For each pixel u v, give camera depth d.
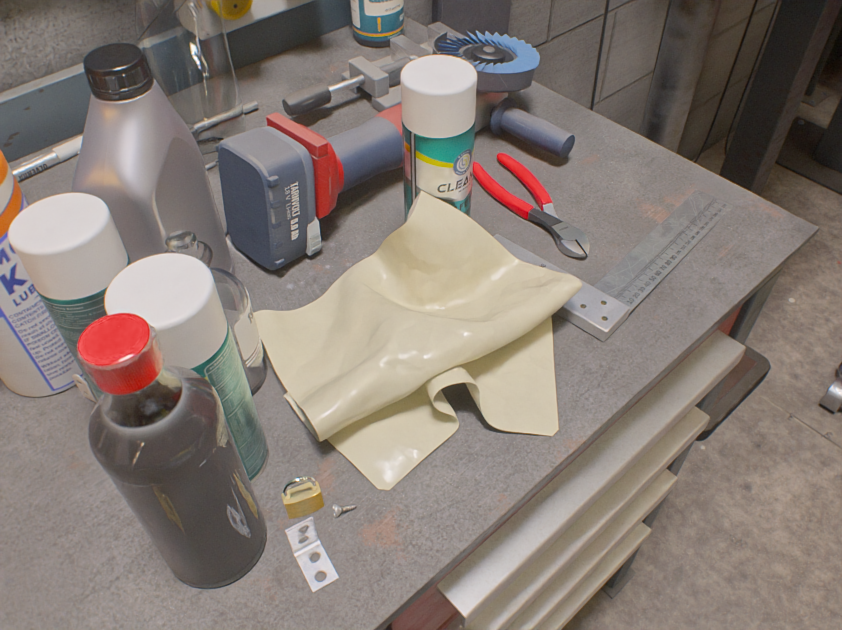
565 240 0.685
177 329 0.388
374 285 0.636
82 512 0.511
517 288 0.610
